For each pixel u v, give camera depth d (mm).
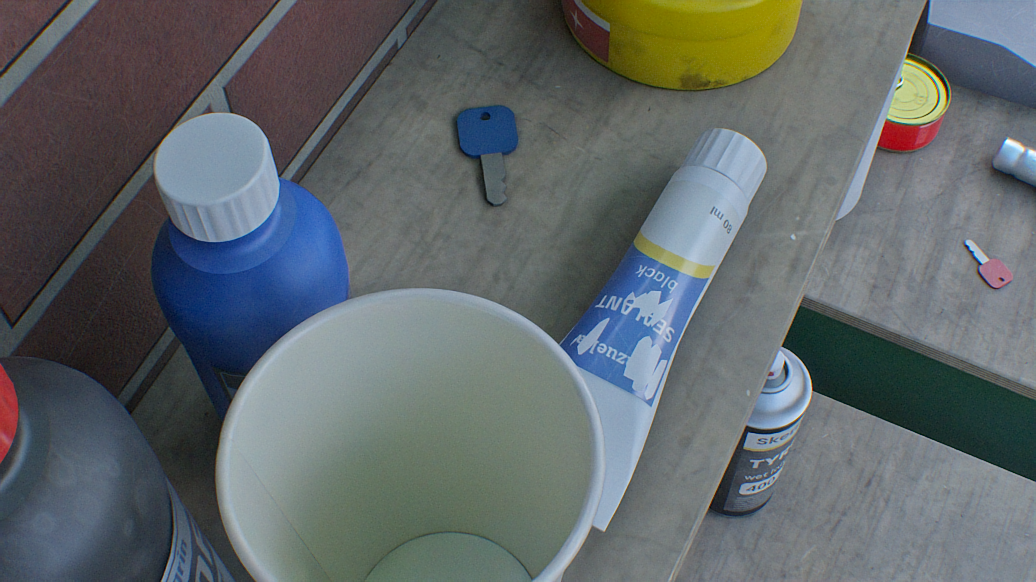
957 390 1005
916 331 958
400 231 480
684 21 479
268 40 431
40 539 238
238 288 328
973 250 996
